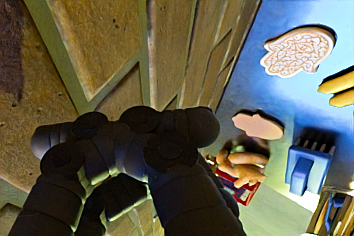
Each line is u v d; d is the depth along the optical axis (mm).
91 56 119
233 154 590
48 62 101
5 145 107
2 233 145
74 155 81
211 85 383
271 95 425
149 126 83
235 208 91
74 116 135
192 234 54
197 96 346
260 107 463
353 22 275
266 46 357
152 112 88
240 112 508
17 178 127
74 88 128
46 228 65
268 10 328
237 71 438
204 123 79
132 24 131
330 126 392
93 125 90
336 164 440
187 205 59
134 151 77
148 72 186
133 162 77
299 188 453
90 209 104
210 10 211
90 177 81
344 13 275
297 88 382
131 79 167
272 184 626
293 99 401
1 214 134
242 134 560
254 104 468
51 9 91
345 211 449
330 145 419
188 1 168
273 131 473
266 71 388
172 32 174
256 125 493
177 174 65
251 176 537
